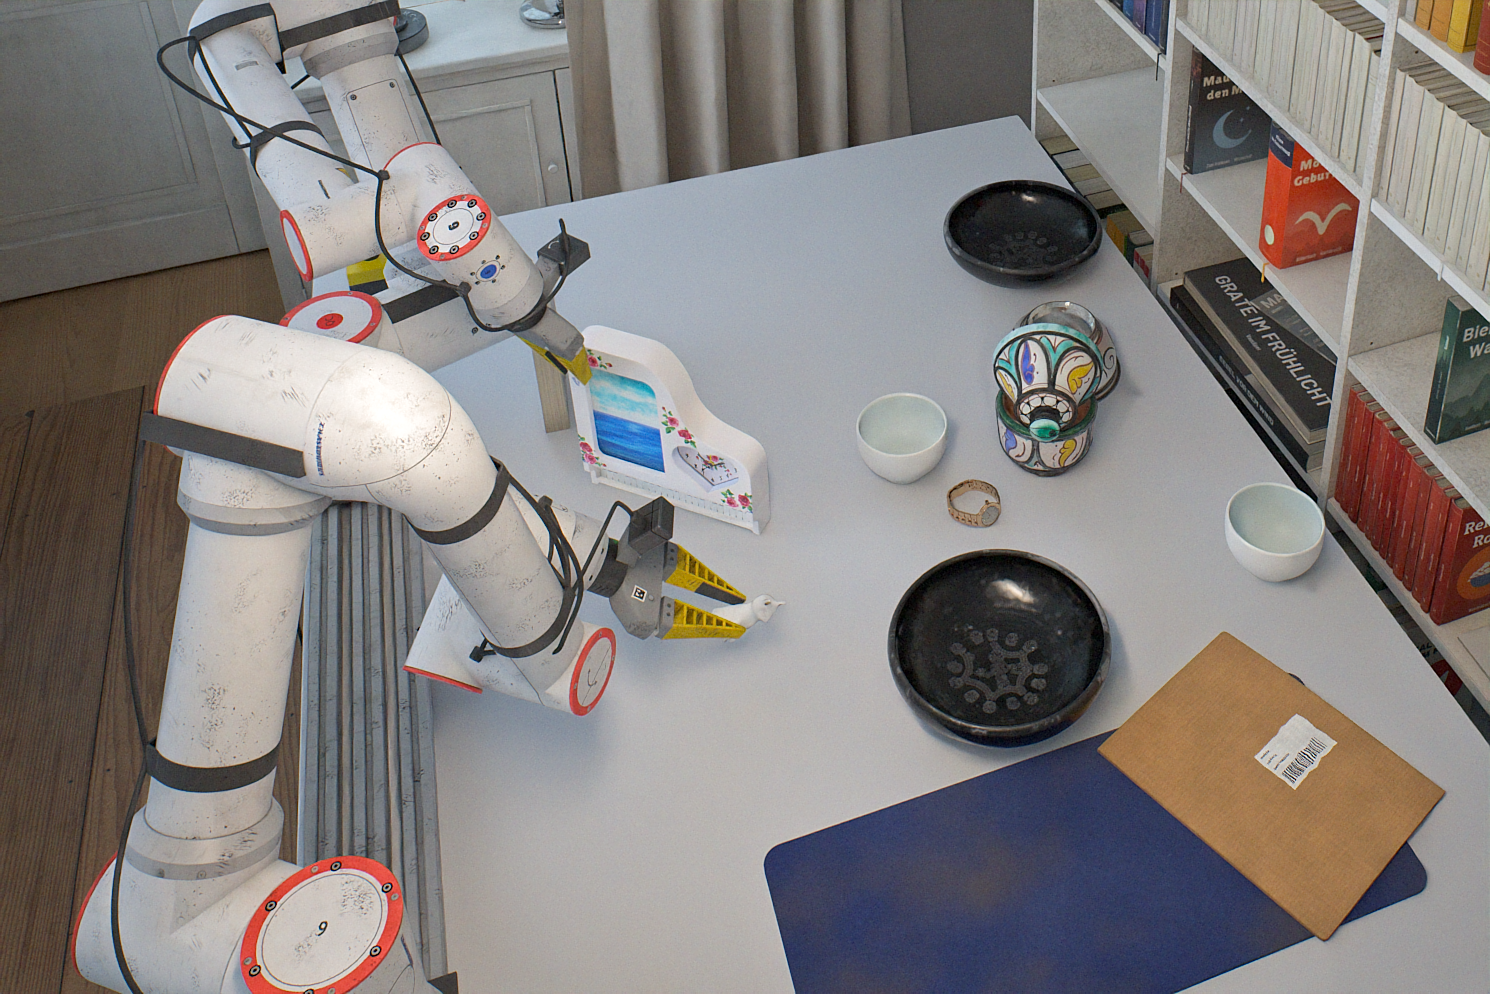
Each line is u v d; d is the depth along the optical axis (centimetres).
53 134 337.6
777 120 328.6
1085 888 144.3
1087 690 155.4
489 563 126.6
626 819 150.7
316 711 157.9
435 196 160.7
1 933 221.4
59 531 288.8
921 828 149.6
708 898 143.7
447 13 333.7
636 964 138.2
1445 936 140.9
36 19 325.9
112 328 341.3
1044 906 142.8
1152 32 239.9
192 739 118.3
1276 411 220.5
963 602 170.7
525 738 158.6
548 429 198.1
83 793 241.0
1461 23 166.5
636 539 154.0
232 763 119.2
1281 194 210.0
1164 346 214.3
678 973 137.5
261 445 116.2
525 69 324.4
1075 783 154.0
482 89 323.0
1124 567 179.2
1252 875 145.1
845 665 166.9
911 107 368.7
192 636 118.6
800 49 336.3
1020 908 142.6
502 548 126.9
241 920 117.1
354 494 116.8
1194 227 249.8
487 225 156.0
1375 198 186.9
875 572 178.3
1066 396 181.8
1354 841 148.2
